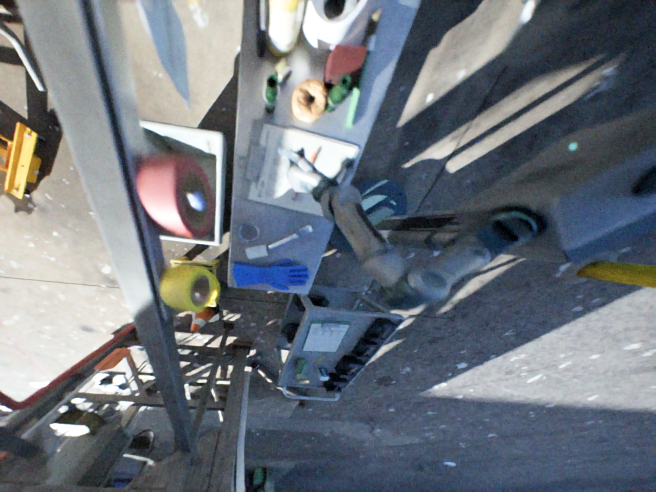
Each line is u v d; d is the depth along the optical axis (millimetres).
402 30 447
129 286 321
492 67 950
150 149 995
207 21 881
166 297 340
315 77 494
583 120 1062
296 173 491
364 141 571
